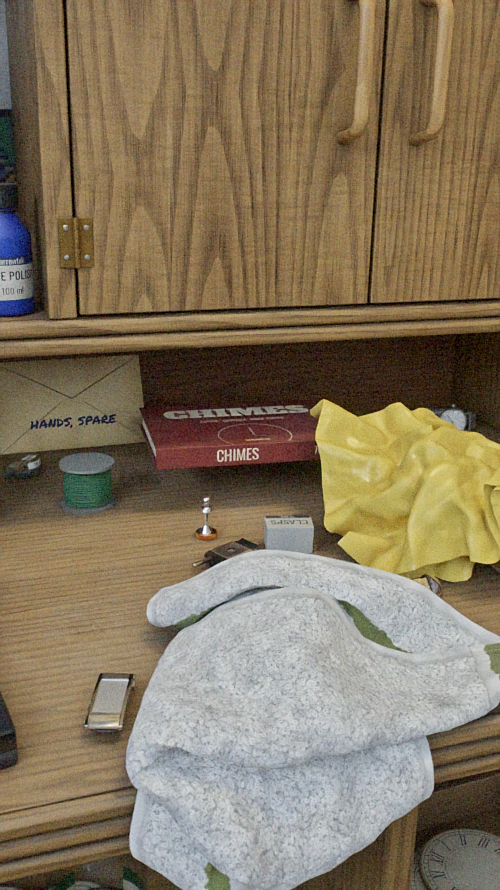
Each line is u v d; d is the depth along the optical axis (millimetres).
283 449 796
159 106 669
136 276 704
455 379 1131
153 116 670
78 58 641
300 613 518
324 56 696
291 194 723
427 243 775
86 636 597
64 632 601
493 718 520
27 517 784
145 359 1001
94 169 668
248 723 454
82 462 799
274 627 511
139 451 957
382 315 783
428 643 565
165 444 781
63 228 673
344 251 753
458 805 879
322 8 684
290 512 805
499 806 901
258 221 721
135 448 966
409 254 773
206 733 445
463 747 516
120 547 729
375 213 753
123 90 657
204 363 1025
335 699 470
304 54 691
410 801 485
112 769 471
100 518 784
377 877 570
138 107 664
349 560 714
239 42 672
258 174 709
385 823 479
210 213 707
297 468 915
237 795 446
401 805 482
